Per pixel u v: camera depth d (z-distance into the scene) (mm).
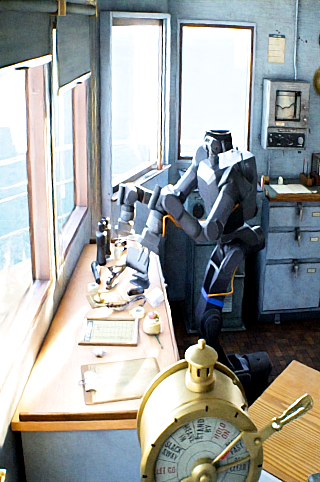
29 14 1724
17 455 1771
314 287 4273
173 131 4298
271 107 4147
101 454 1781
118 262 2879
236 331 4228
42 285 2207
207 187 2745
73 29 2472
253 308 4539
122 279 2695
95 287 2558
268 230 4111
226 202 2541
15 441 1752
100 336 2197
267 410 1993
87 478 1802
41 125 2081
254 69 4232
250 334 4199
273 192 4125
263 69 4249
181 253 4579
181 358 3885
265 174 4485
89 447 1768
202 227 2476
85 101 2984
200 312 2993
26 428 1704
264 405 2021
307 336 4169
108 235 2907
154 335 2226
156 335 2212
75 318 2330
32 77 2032
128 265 2629
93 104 3179
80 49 2656
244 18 4123
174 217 2383
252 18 4130
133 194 2899
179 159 4358
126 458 1797
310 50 4249
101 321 2307
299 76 4297
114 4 3256
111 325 2279
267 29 4166
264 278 4214
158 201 2391
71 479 1796
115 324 2288
